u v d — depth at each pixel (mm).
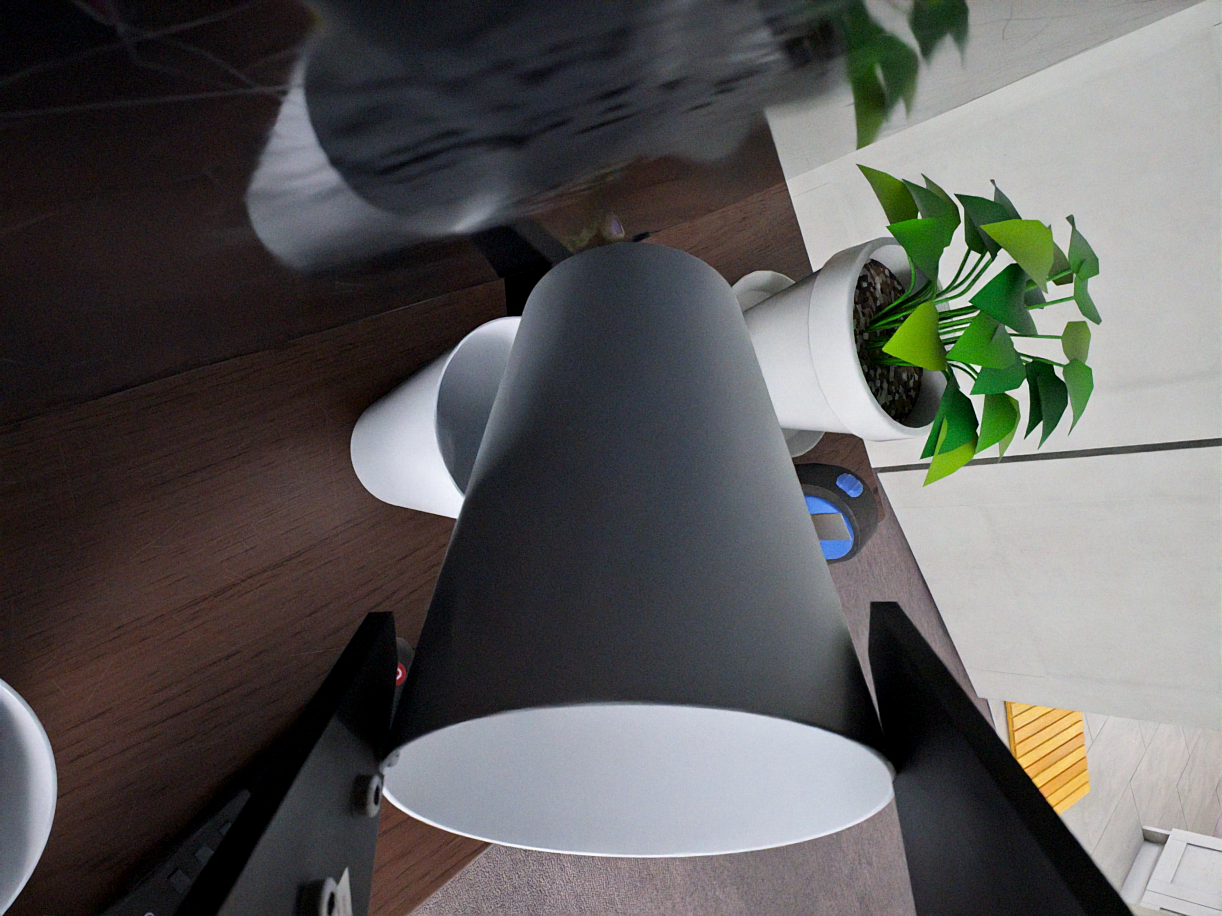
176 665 359
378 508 423
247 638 379
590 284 187
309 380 406
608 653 117
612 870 1566
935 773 117
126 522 352
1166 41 1297
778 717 114
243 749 374
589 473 143
